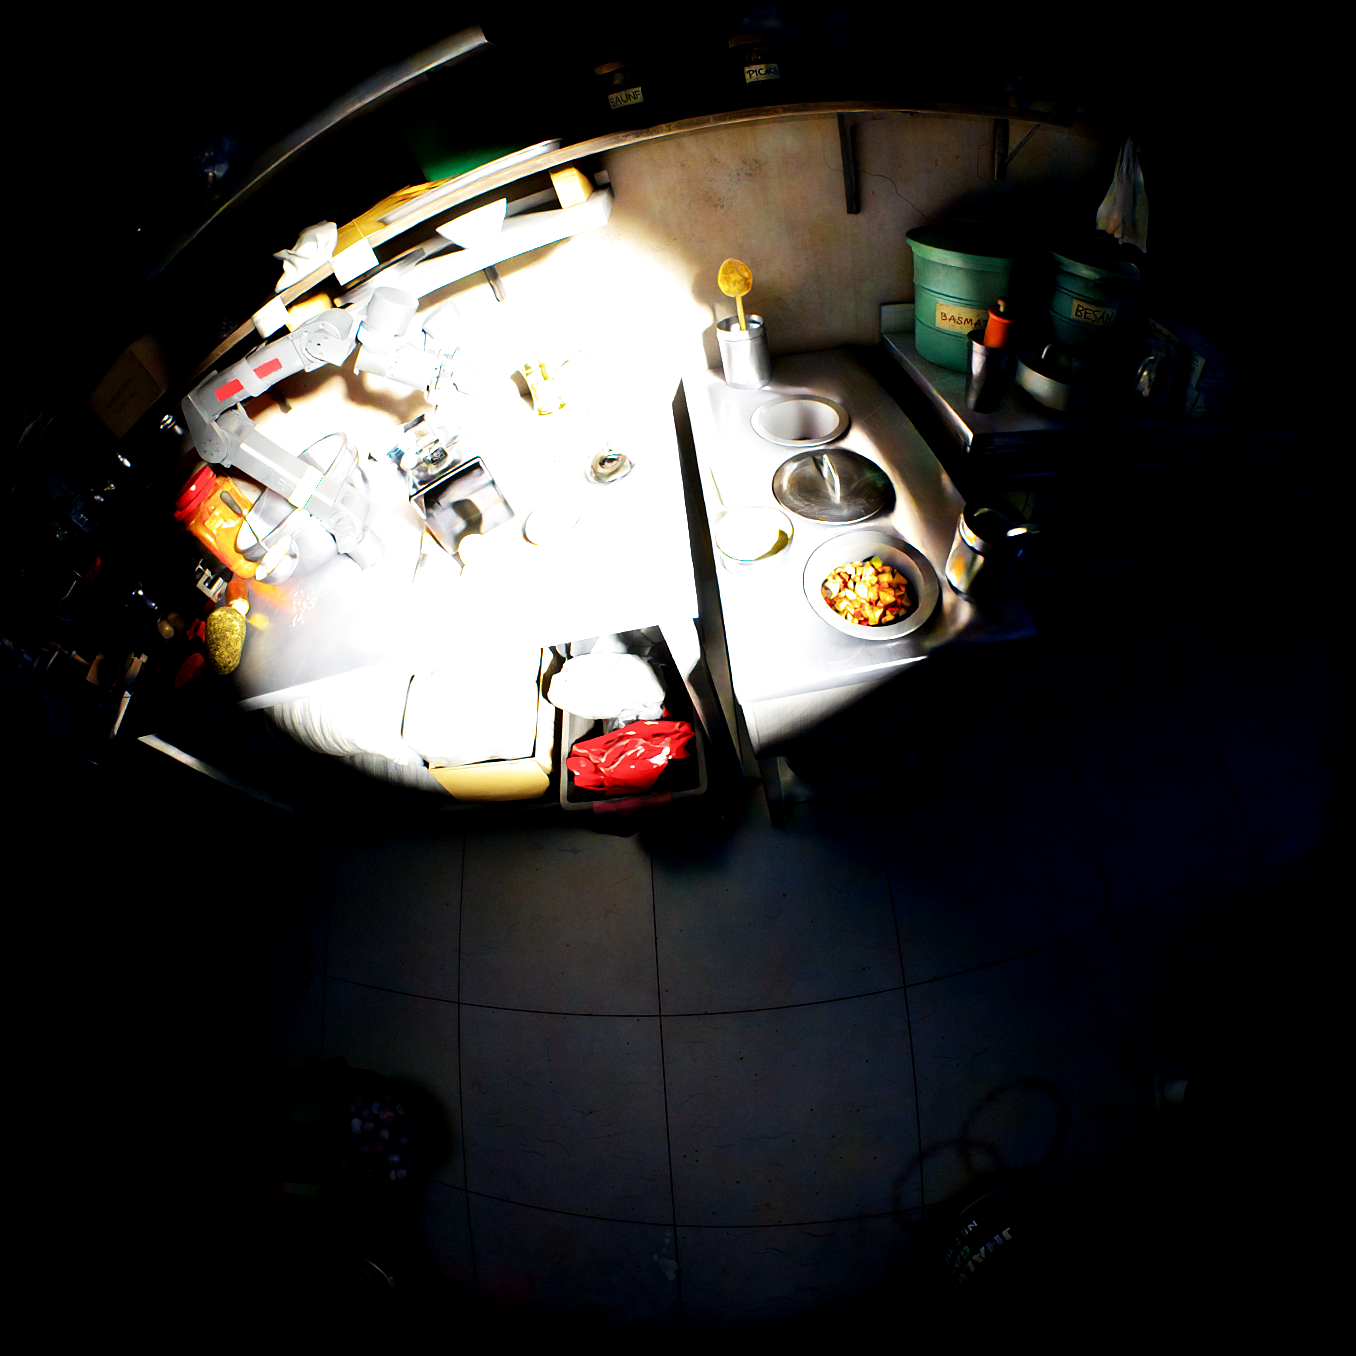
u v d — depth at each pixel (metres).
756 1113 0.855
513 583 0.682
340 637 0.734
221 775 1.198
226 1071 0.713
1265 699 0.920
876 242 0.742
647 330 0.925
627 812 0.960
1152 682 1.106
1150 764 0.998
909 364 0.832
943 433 0.801
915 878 1.072
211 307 0.580
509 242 0.480
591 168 0.621
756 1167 0.775
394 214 0.426
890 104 0.335
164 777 1.265
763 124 0.556
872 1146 0.743
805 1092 0.860
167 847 1.710
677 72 0.473
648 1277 0.629
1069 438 0.664
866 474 0.706
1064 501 0.834
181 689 0.779
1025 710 1.203
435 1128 0.874
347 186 0.552
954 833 1.100
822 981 1.001
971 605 0.561
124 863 1.741
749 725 0.667
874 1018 0.919
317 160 0.412
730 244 0.766
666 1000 1.058
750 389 0.918
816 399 0.854
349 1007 1.165
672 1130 0.866
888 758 0.992
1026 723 1.184
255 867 1.525
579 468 0.794
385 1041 1.092
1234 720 0.942
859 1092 0.828
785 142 0.583
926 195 0.639
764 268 0.809
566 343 0.935
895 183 0.629
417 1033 1.098
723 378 0.969
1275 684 0.923
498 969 1.176
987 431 0.678
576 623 0.621
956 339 0.726
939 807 1.146
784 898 1.133
